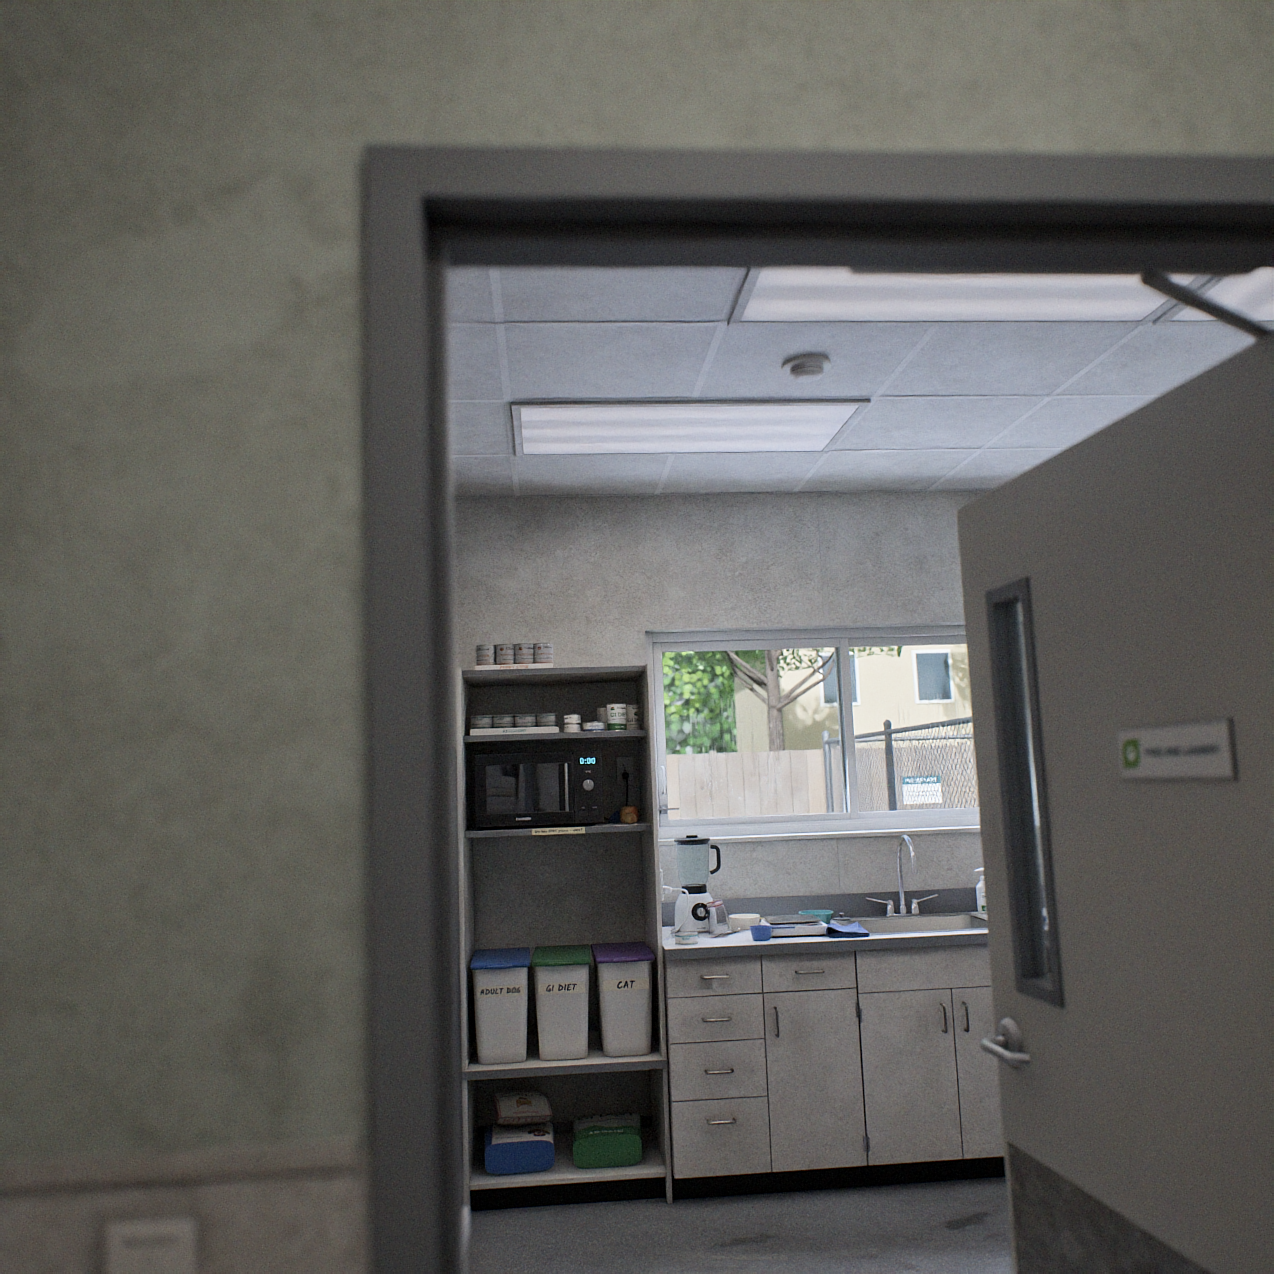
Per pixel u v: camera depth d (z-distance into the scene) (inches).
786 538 194.17
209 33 39.93
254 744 36.84
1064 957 74.43
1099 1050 70.48
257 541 37.72
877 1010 161.60
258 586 37.53
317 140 39.74
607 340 124.94
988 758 84.77
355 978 36.15
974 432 164.27
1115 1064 68.75
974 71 42.25
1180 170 41.91
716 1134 157.51
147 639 37.00
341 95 40.03
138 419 37.92
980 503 85.36
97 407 37.86
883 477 187.60
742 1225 149.17
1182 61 43.04
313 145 39.70
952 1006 162.72
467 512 190.12
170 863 36.14
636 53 41.20
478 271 106.96
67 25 39.53
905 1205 153.94
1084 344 131.43
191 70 39.69
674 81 41.18
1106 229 43.47
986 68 42.31
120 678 36.76
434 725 38.87
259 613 37.41
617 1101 179.65
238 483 37.92
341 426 38.47
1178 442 61.71
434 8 40.77
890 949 162.92
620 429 155.18
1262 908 55.80
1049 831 76.03
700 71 41.31
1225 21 43.43
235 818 36.49
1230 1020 58.29
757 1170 157.33
